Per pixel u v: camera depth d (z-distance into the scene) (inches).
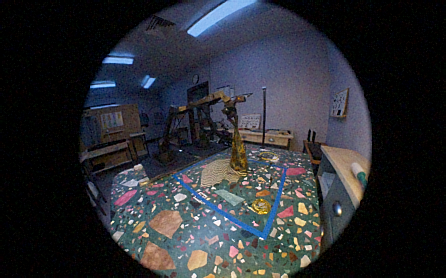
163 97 173.70
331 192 15.14
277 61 56.50
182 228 10.70
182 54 73.29
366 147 14.77
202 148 38.09
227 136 37.52
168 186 19.25
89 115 54.21
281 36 47.68
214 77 92.32
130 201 13.64
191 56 79.38
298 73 51.29
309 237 7.64
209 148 38.26
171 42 53.69
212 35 53.63
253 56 64.93
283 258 6.37
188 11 30.10
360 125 17.87
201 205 14.88
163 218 11.80
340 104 29.11
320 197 29.47
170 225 10.88
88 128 52.78
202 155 32.22
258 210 13.29
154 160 28.89
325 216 13.97
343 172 12.39
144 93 165.47
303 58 45.75
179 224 11.24
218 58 83.28
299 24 33.80
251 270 5.87
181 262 6.52
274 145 75.42
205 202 15.51
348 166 13.59
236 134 22.31
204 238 9.60
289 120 64.11
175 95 143.93
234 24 43.35
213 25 43.71
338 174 13.49
